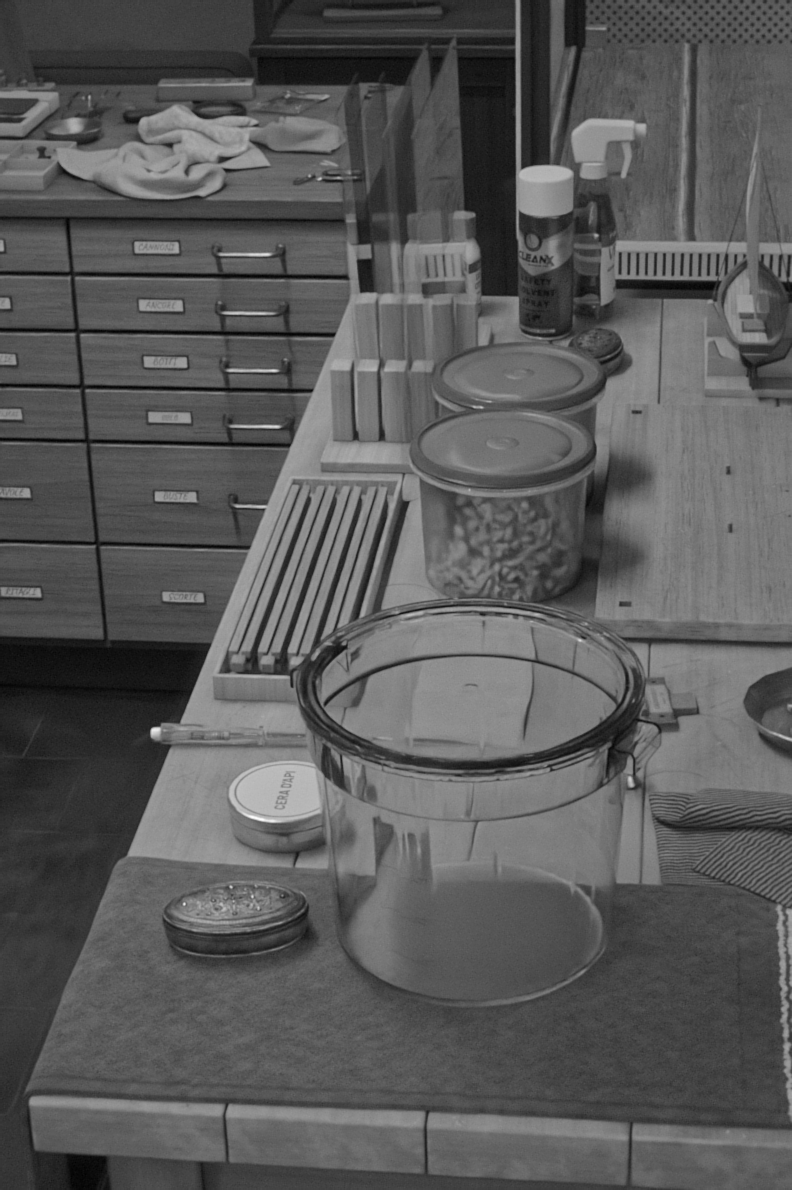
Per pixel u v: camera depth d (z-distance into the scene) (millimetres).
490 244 4596
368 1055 1429
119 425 3283
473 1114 1382
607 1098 1386
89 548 3379
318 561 2005
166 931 1533
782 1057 1416
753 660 1887
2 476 3342
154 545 3375
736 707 1818
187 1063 1427
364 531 2071
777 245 3215
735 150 3640
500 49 4398
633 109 3880
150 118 3328
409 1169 1391
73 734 3437
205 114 3441
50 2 4880
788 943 1523
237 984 1499
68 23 4897
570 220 2522
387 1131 1379
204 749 1781
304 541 2043
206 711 1834
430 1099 1389
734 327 2412
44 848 3157
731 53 4219
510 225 4567
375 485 2186
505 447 1978
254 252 3140
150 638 3436
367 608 1951
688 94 3960
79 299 3202
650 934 1537
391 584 2030
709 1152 1358
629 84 4032
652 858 1627
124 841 3168
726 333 2394
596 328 2524
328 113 3479
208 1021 1464
